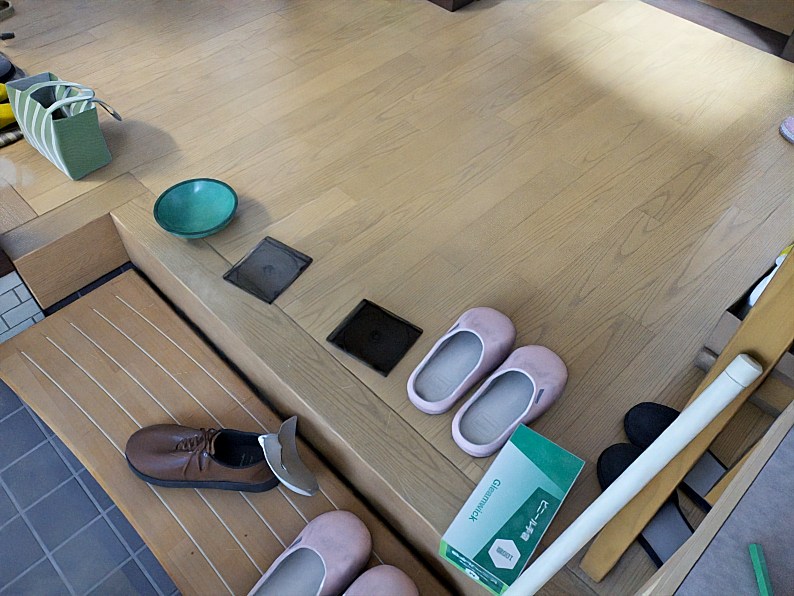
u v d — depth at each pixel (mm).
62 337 1439
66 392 1352
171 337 1442
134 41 1960
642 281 1376
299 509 1200
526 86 1829
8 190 1537
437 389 1187
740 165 1620
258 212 1498
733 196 1547
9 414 1469
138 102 1764
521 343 1272
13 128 1661
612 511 599
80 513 1326
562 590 985
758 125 1724
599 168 1607
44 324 1461
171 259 1403
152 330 1454
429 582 1121
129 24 2023
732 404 593
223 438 1232
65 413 1321
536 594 981
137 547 1285
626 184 1571
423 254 1419
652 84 1841
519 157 1631
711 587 393
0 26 2008
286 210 1503
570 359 1249
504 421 1147
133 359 1404
